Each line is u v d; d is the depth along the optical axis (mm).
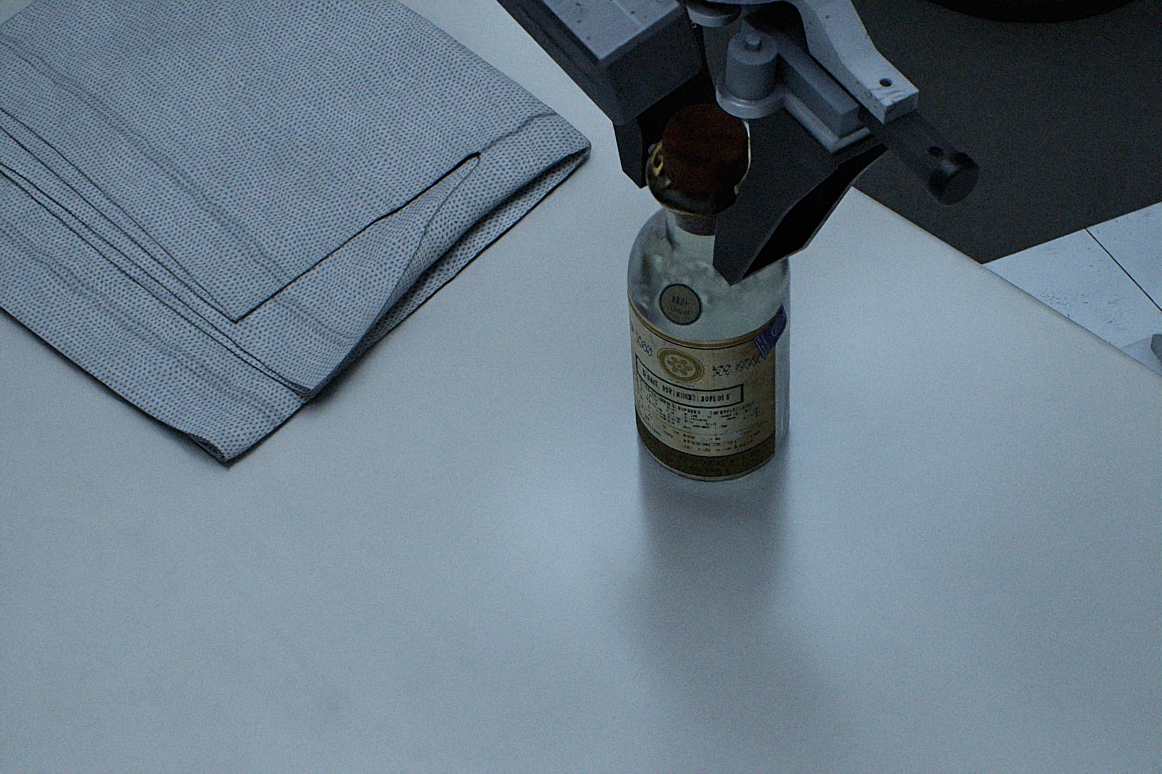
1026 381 846
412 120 901
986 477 826
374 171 889
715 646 796
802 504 823
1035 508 820
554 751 778
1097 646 792
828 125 664
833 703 784
